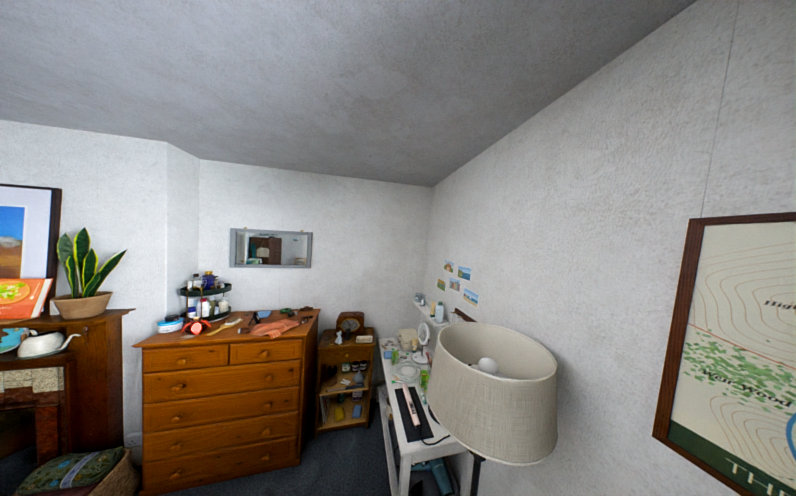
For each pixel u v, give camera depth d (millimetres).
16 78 674
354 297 1660
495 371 572
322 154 1170
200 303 1218
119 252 1092
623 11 408
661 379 383
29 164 982
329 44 506
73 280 962
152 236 1121
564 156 619
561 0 395
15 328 995
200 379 1047
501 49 498
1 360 921
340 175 1539
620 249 473
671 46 414
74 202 1032
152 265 1132
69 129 1005
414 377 1239
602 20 425
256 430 1135
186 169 1238
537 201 703
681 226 386
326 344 1383
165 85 675
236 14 447
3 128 951
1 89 733
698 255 350
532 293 699
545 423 444
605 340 490
